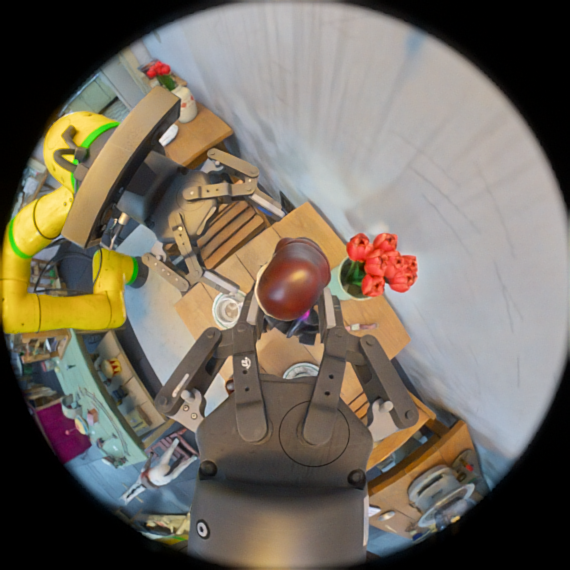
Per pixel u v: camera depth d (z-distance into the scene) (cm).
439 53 5.8
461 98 8.6
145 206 13.4
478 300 25.2
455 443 44.8
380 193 34.3
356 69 15.5
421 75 10.0
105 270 50.2
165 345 70.9
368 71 14.6
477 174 13.9
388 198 33.3
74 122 7.2
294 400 8.1
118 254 57.0
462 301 29.8
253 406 7.1
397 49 8.7
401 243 39.1
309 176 55.0
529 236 10.8
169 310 72.0
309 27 11.8
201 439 6.3
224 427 6.9
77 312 34.8
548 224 7.4
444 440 46.9
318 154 42.1
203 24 17.2
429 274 36.1
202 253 92.3
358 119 24.1
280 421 7.3
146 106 6.9
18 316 13.9
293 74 24.1
